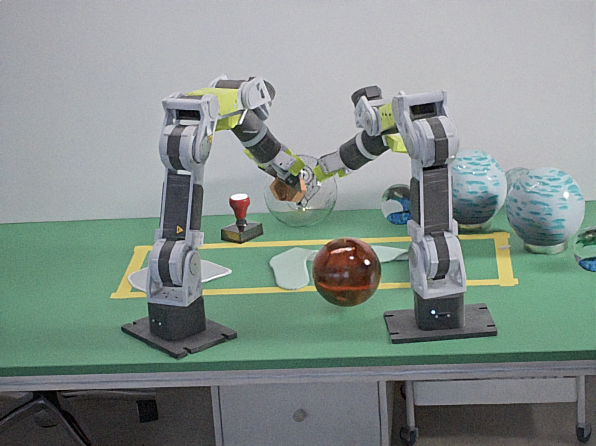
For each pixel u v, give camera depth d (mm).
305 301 2928
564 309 2813
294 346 2739
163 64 3323
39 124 3386
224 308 2922
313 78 3309
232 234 3245
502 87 3286
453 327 2740
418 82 3296
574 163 3327
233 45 3299
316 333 2785
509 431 3934
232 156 3378
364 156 2933
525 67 3269
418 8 3245
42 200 3442
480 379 3827
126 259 3201
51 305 2992
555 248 3069
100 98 3358
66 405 3924
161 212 2792
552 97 3285
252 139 2988
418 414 4055
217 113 2803
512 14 3235
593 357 2651
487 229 3226
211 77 3325
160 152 2767
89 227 3402
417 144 2645
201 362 2707
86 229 3391
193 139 2763
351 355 2688
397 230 3256
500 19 3240
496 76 3279
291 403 3694
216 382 2729
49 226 3426
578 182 3340
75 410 3910
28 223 3454
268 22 3278
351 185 3379
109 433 4067
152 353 2750
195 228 2782
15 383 2765
